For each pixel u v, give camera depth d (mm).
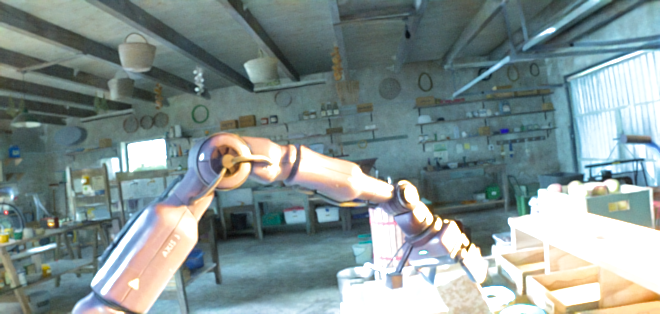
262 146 484
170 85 5446
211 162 439
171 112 7045
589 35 4845
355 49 5455
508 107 6230
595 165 3905
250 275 4117
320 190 544
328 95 6735
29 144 6945
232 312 3027
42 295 3145
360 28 4541
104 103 5187
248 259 4885
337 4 3426
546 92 6100
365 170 6205
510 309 704
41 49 3569
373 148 6655
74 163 7290
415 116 6579
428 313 819
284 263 4509
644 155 4128
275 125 6744
